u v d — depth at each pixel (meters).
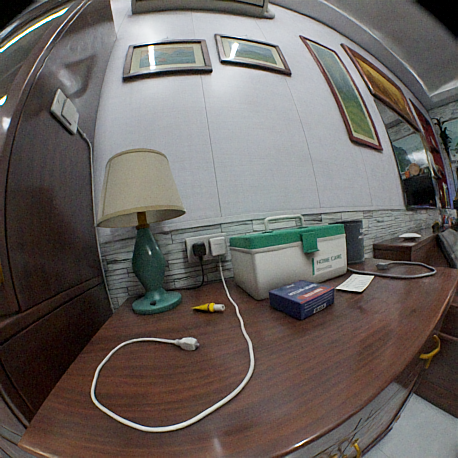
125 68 0.394
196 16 0.422
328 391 0.112
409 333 0.133
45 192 0.224
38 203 0.206
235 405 0.121
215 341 0.231
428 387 0.328
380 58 0.785
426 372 0.374
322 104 0.621
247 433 0.091
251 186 0.566
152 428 0.093
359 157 0.689
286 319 0.259
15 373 0.091
